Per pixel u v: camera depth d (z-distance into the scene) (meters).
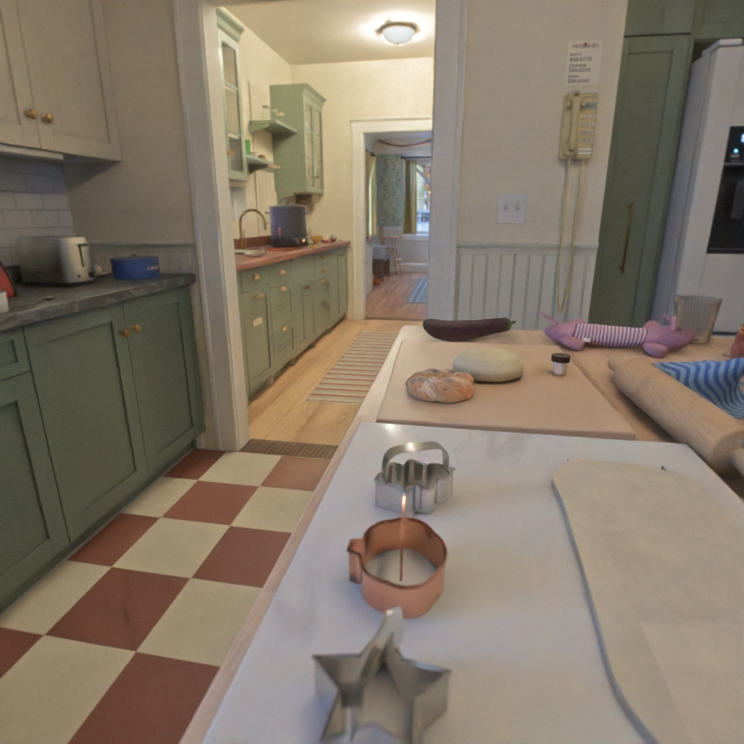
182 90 2.070
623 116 2.021
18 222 2.073
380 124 5.192
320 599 0.312
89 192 2.308
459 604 0.307
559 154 1.876
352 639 0.282
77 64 1.941
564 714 0.237
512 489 0.437
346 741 0.208
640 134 2.029
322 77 5.175
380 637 0.219
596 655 0.270
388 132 5.225
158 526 1.941
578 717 0.236
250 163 4.210
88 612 1.512
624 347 0.988
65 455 1.637
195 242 2.264
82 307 1.633
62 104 1.881
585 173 1.912
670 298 2.048
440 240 2.068
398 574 0.333
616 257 2.186
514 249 2.036
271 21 4.012
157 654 1.366
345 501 0.420
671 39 1.907
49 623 1.469
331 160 5.410
